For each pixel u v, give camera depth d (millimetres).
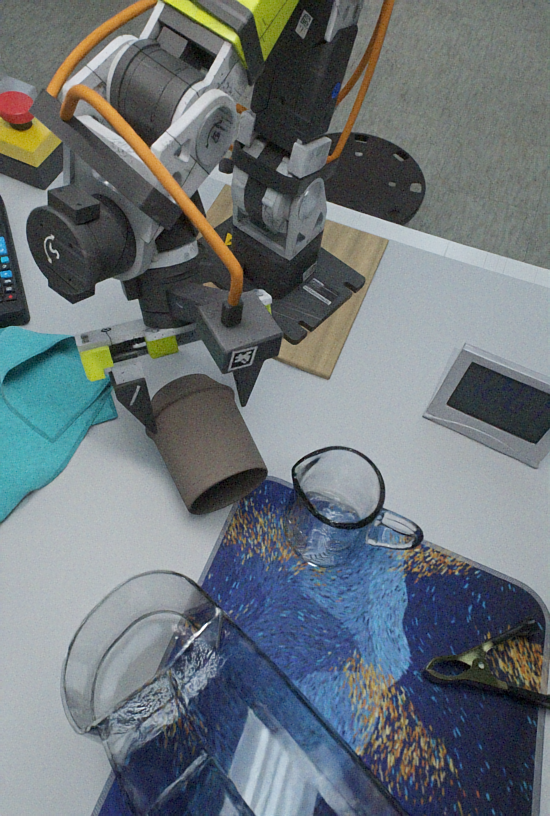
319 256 718
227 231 729
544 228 1874
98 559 532
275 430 611
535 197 1944
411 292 722
